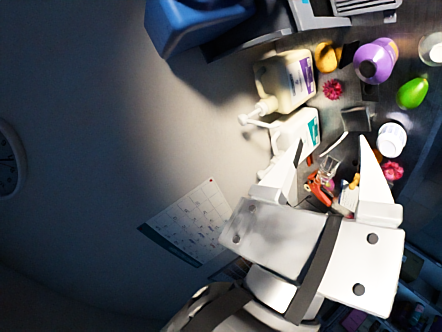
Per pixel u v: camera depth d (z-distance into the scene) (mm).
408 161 266
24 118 258
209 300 61
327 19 191
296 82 425
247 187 784
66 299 506
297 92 445
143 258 667
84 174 419
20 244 331
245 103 591
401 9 105
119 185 492
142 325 860
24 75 215
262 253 83
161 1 156
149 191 553
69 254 471
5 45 145
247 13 211
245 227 104
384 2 123
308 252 67
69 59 276
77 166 400
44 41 210
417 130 209
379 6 134
